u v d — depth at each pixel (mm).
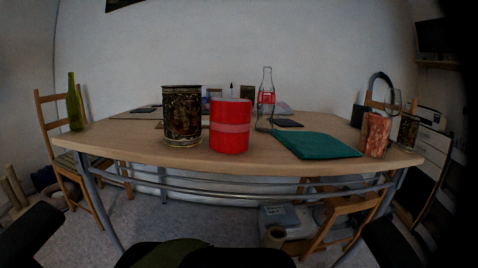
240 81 845
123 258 296
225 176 1031
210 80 882
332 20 575
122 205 1055
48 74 1099
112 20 894
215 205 1099
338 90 697
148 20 849
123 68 980
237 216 966
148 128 440
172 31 843
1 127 650
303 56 710
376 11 383
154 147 308
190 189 344
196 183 1098
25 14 619
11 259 59
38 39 871
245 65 813
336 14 548
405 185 407
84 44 996
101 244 683
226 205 1082
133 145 317
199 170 259
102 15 895
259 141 332
